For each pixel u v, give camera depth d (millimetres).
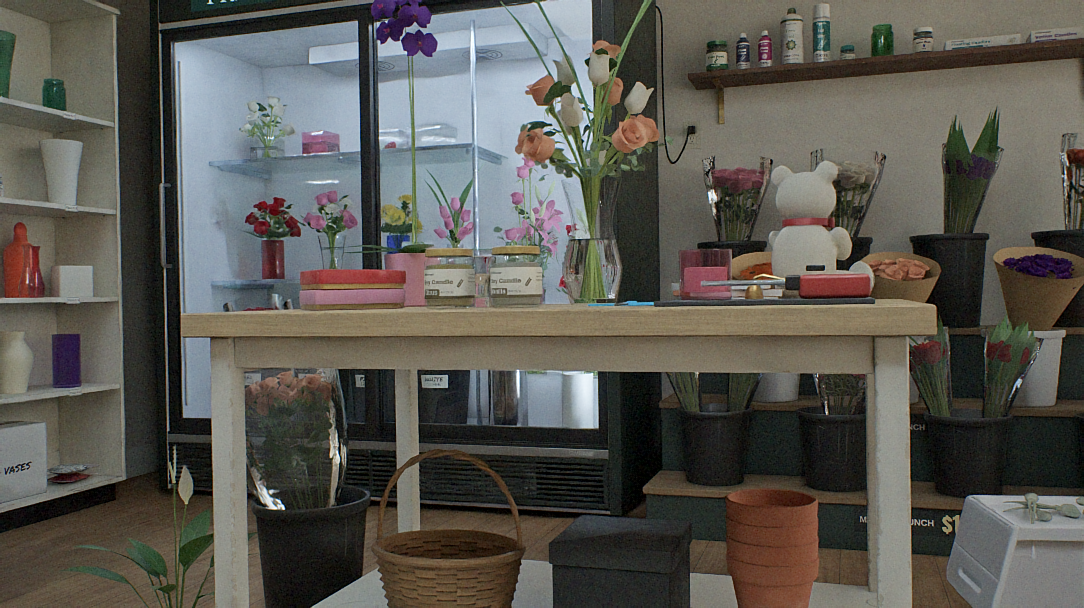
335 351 1428
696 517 2942
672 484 3019
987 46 3279
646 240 3591
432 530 1837
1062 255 2981
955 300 3263
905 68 3476
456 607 1640
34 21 3668
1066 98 3376
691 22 3794
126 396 4126
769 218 3709
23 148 3611
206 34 3653
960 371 3229
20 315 3588
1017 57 3337
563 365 1315
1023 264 2909
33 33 3662
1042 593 1864
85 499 3531
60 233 3737
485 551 1810
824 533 2822
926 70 3513
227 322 1441
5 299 3164
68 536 3117
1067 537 1834
